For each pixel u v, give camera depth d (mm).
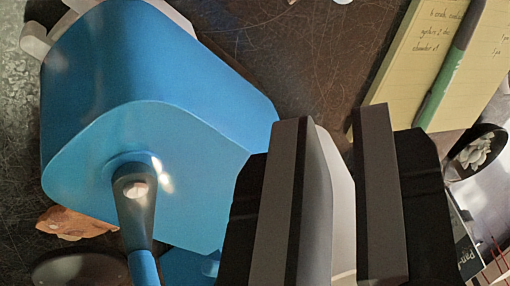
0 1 165
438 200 65
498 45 283
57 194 156
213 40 222
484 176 3055
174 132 151
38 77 203
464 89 311
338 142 325
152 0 180
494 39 276
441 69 279
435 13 241
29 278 346
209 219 200
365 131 75
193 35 197
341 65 264
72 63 157
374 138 73
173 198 180
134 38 153
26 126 223
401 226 59
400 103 299
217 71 196
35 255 321
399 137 77
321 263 75
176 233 201
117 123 139
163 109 141
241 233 73
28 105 213
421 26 246
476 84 311
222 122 165
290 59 248
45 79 168
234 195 80
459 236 437
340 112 299
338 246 239
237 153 170
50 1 175
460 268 432
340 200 259
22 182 255
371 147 72
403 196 68
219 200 191
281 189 72
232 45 228
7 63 190
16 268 328
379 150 71
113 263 345
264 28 225
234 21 216
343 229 246
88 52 153
